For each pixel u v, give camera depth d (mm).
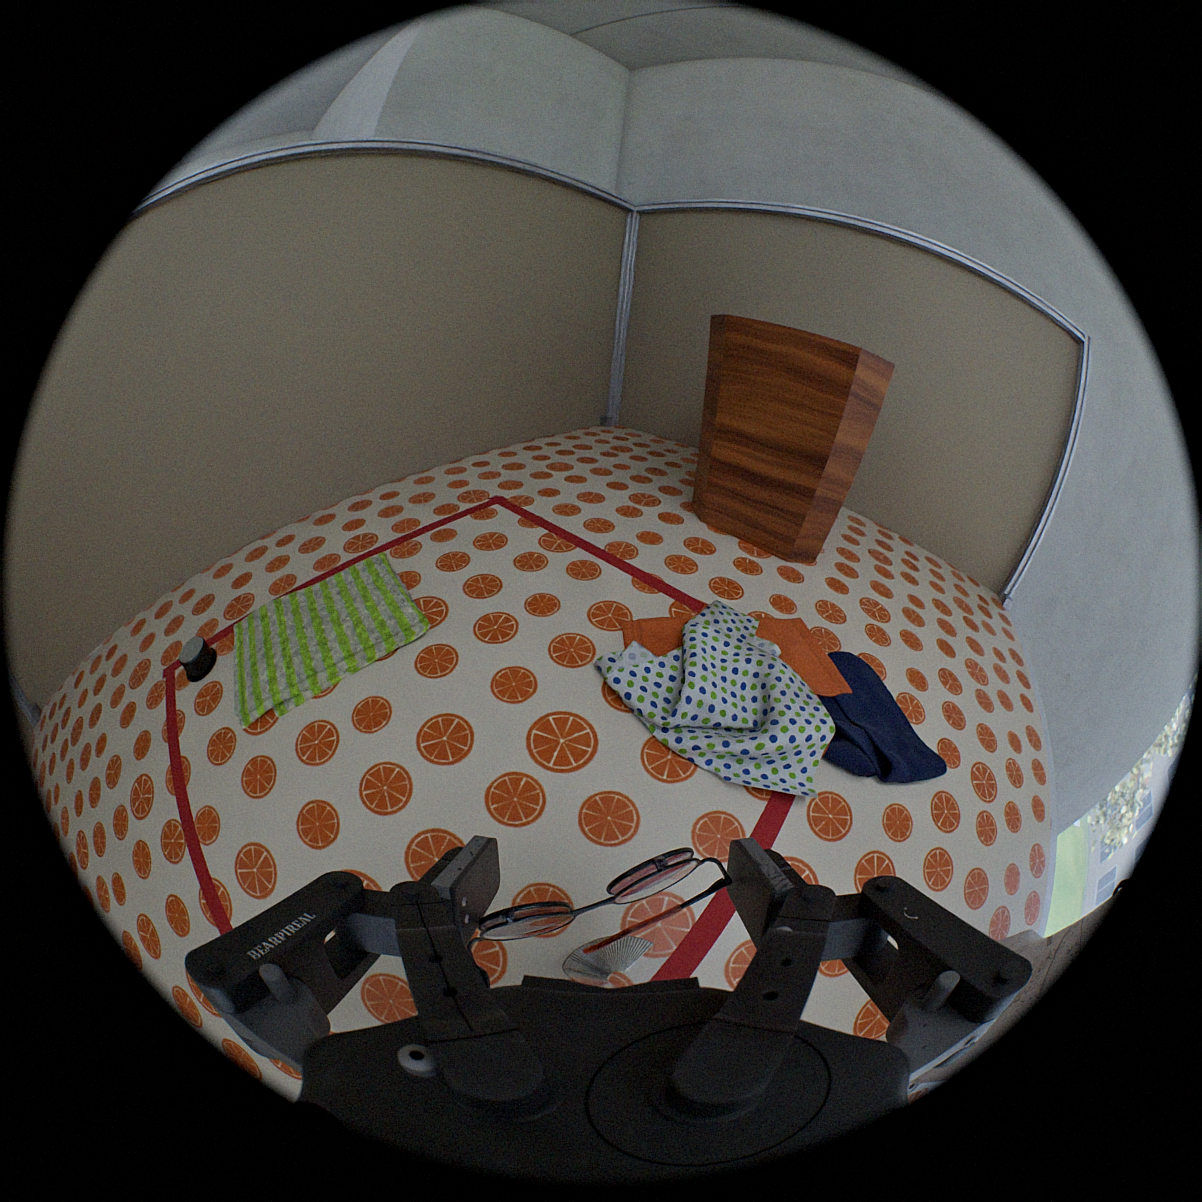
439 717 301
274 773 216
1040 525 422
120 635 242
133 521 248
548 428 975
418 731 286
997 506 518
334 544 498
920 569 612
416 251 449
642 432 1103
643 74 336
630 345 984
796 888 62
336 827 200
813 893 56
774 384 435
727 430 521
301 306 357
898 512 718
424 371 623
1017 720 293
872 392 367
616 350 997
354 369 507
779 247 578
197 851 121
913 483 663
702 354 868
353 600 385
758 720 313
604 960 154
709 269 719
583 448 914
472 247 523
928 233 350
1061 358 217
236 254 192
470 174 391
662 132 533
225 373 310
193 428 303
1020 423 394
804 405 422
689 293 791
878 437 678
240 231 165
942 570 627
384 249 402
